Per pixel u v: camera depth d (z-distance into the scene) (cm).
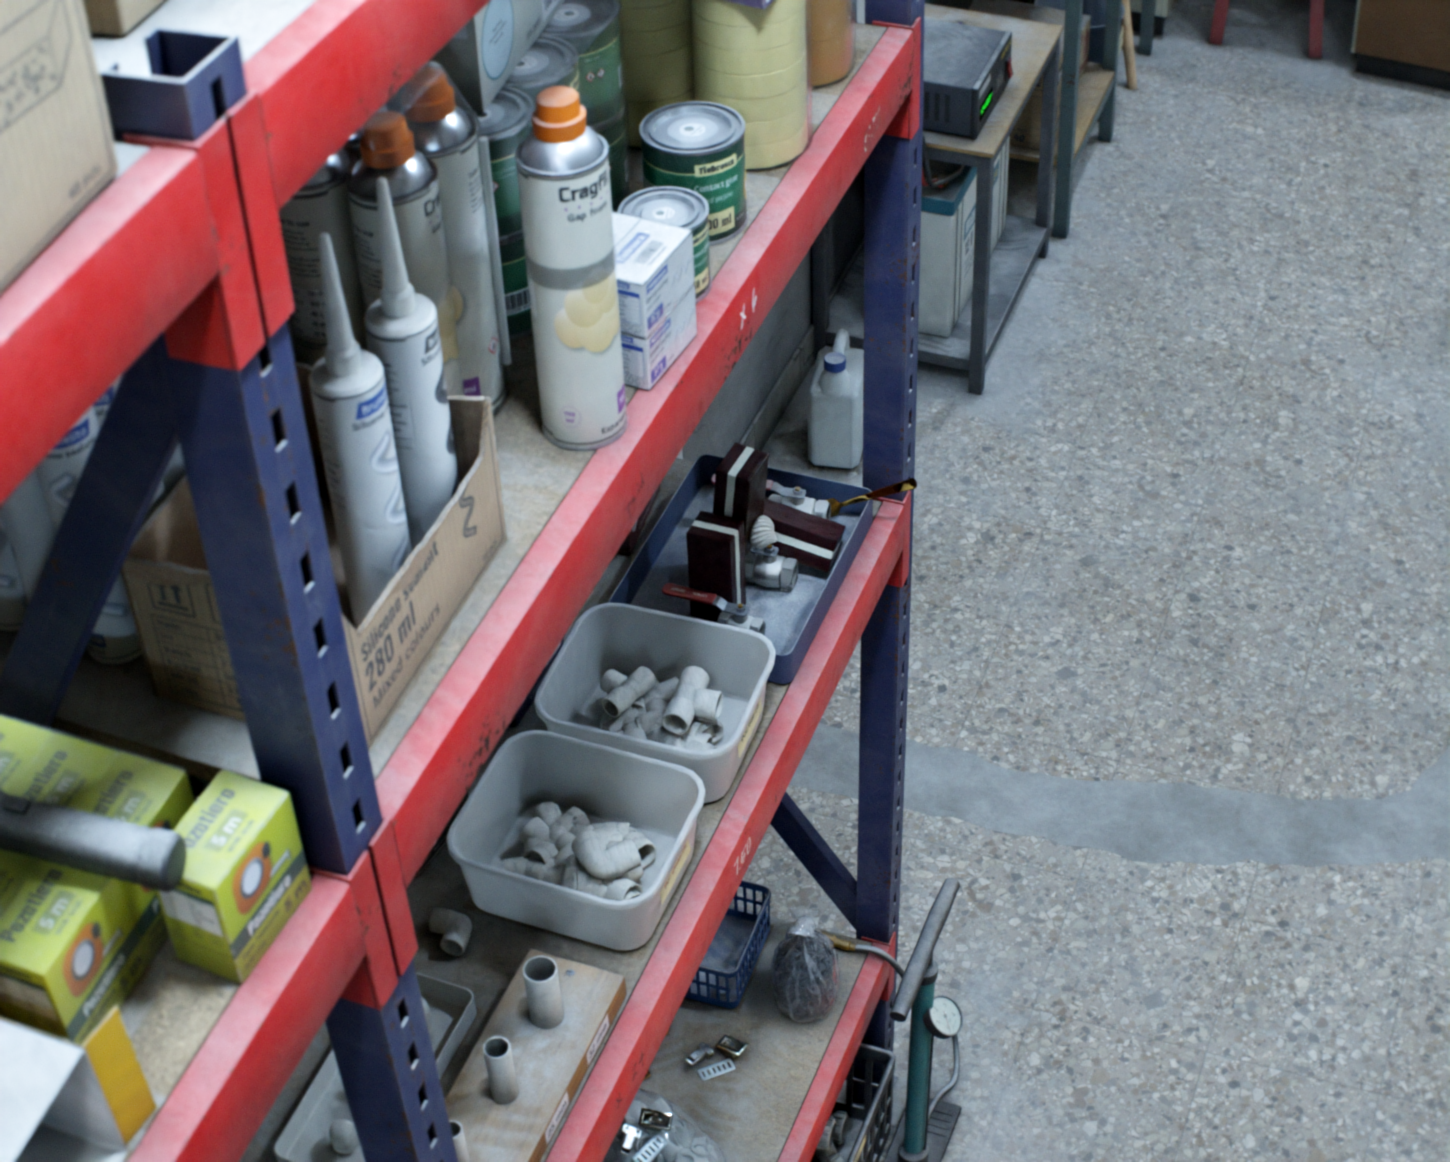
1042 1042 350.1
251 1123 127.7
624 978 204.0
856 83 209.6
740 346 186.5
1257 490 454.5
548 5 179.3
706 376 179.6
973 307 467.4
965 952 365.1
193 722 146.0
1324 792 389.0
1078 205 541.2
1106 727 403.8
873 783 292.9
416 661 148.2
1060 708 408.0
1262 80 590.8
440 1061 197.8
